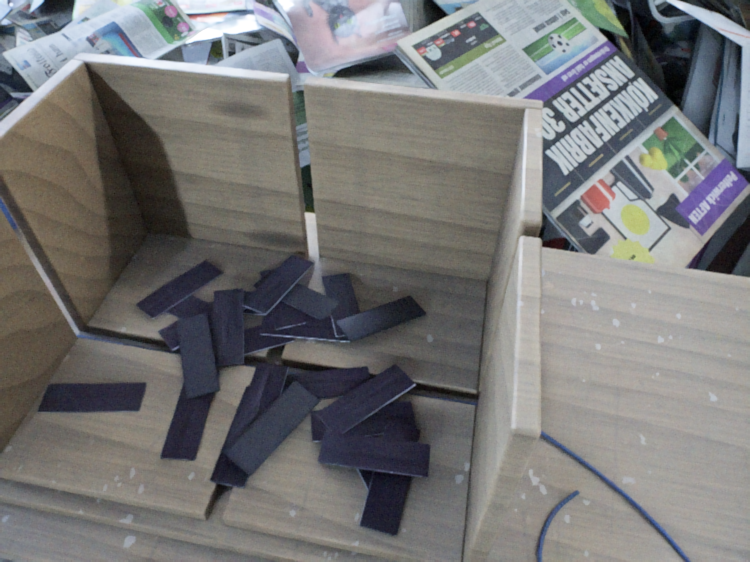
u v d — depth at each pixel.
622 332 0.527
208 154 0.493
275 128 0.461
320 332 0.490
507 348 0.299
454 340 0.490
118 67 0.449
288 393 0.444
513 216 0.375
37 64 1.338
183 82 0.447
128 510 0.406
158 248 0.563
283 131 0.462
